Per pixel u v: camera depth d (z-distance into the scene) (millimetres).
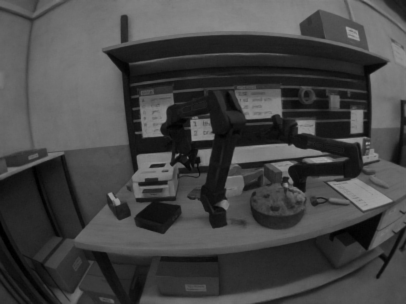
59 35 937
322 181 795
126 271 1045
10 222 758
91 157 1133
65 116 1071
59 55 973
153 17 938
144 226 573
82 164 1145
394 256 753
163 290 859
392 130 1074
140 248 477
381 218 500
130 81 985
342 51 764
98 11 913
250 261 1095
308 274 864
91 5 897
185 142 671
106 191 1187
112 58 786
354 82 962
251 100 1007
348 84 968
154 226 550
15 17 643
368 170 748
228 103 497
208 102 477
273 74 985
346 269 780
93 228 567
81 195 1200
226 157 490
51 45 950
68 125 1085
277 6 909
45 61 976
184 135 662
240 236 507
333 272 804
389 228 506
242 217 608
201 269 870
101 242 493
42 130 1091
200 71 975
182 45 802
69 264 963
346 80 962
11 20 611
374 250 806
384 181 632
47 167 1155
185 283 829
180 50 873
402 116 932
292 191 531
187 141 679
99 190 1187
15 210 838
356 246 789
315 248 1073
